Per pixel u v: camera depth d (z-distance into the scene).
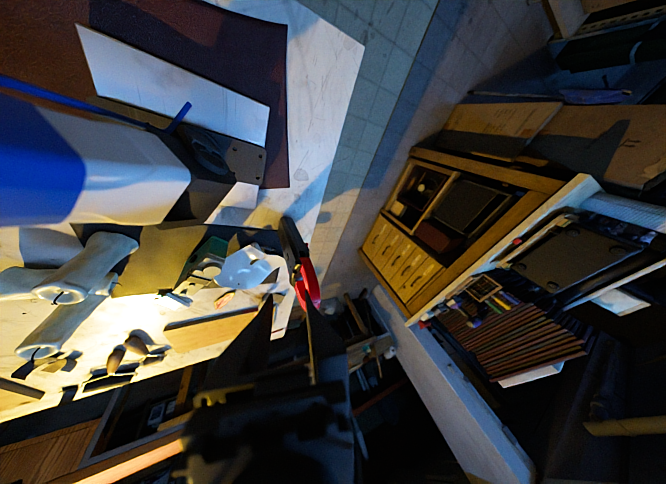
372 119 1.134
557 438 1.777
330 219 1.583
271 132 0.273
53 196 0.075
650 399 2.196
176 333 0.489
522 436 2.284
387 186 1.588
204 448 0.066
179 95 0.200
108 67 0.170
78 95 0.184
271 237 0.412
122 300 0.369
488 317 1.109
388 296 2.881
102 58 0.166
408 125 1.263
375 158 1.340
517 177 0.841
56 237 0.256
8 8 0.144
